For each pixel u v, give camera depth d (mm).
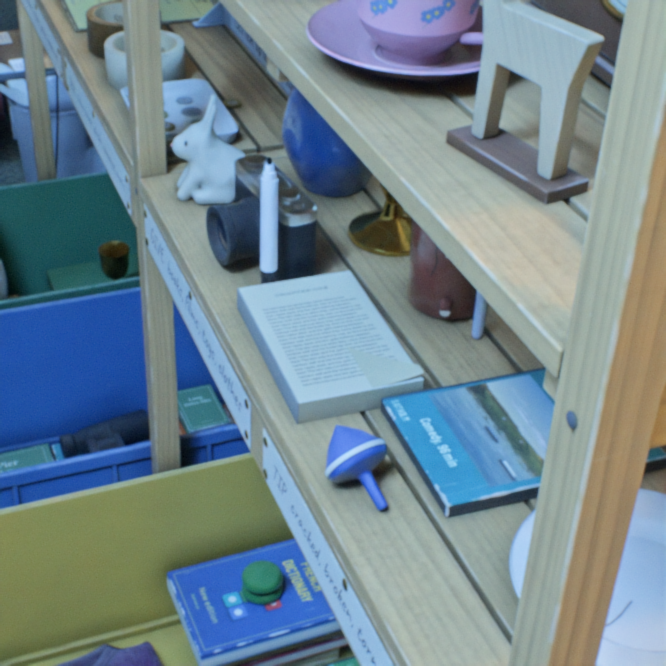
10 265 2253
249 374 1028
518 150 657
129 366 1976
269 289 1099
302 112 1237
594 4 747
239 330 1081
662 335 484
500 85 649
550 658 584
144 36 1231
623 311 468
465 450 933
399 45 741
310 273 1140
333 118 722
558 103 605
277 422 975
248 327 1080
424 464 917
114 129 1415
